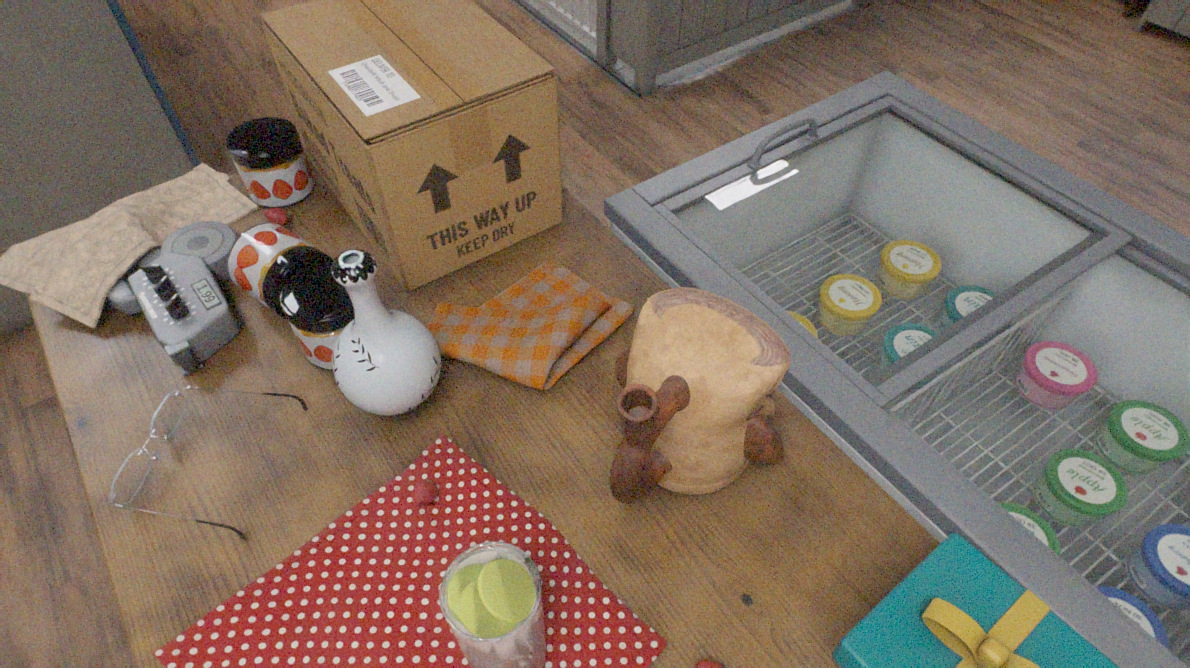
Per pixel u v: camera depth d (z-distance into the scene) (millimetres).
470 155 801
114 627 1536
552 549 678
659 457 667
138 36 3033
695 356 610
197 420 771
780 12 2901
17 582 1598
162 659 620
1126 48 2914
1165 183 2401
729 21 2783
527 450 745
